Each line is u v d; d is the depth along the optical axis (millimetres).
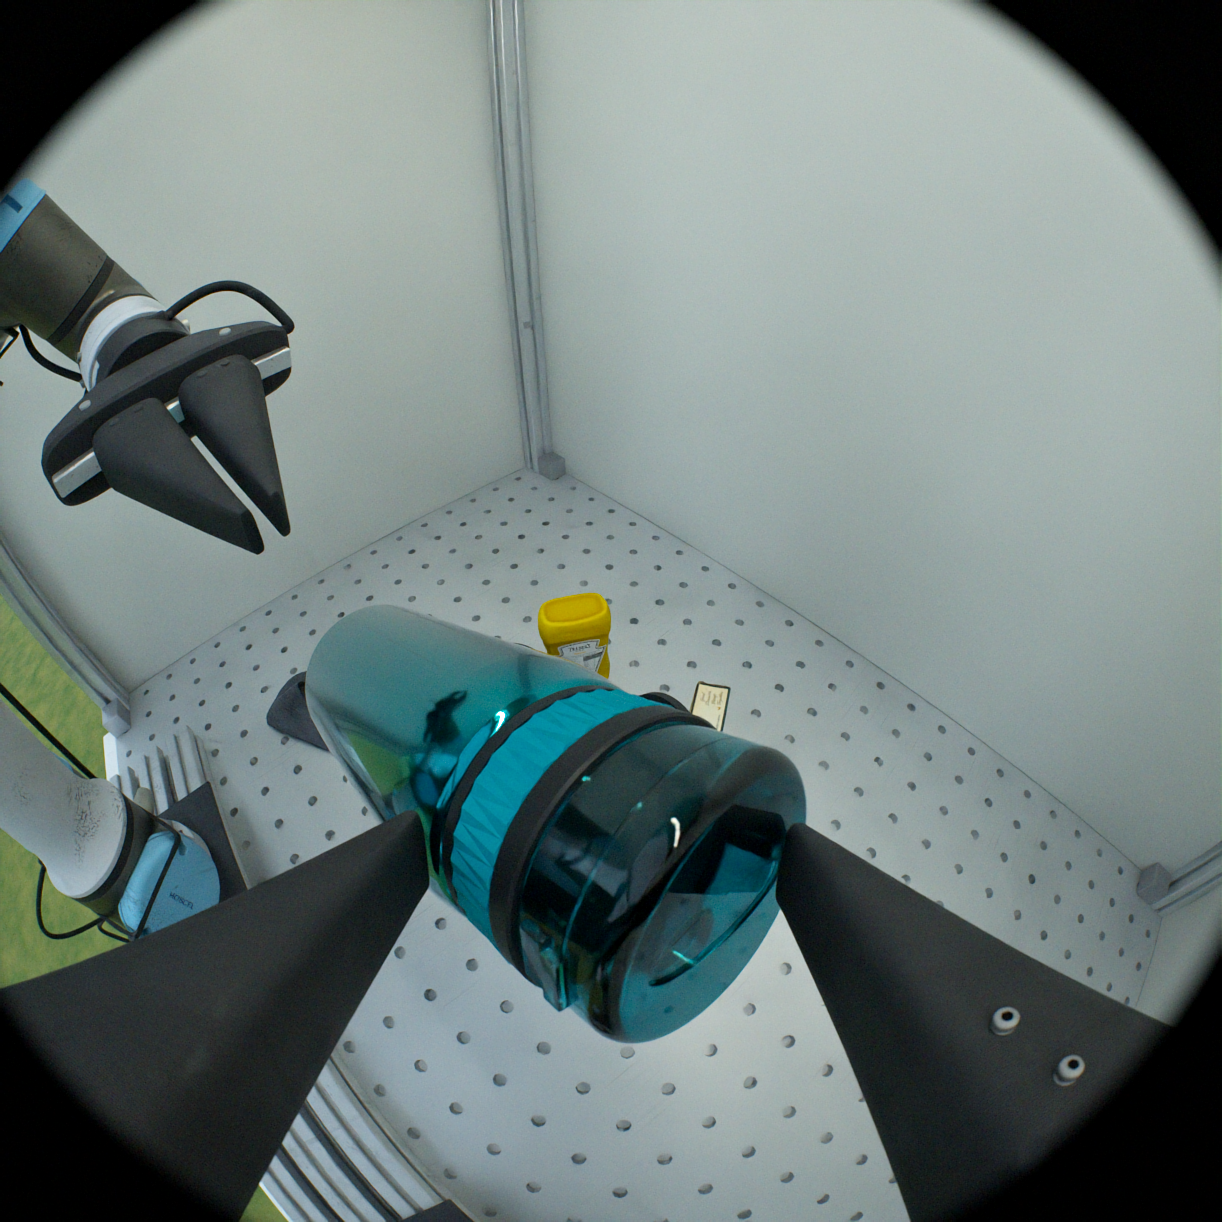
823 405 478
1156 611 266
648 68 349
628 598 694
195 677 602
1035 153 170
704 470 666
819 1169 208
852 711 550
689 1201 204
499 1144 251
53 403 328
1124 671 313
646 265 540
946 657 500
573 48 376
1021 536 368
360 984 56
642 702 100
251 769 505
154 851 216
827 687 577
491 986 359
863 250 347
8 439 294
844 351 425
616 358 673
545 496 878
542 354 783
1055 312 244
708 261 477
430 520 841
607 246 563
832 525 550
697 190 426
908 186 276
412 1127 254
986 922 348
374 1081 283
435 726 102
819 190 338
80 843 168
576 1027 333
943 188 254
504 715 99
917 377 380
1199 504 197
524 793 80
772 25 234
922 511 448
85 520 428
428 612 685
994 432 346
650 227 500
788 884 81
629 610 678
